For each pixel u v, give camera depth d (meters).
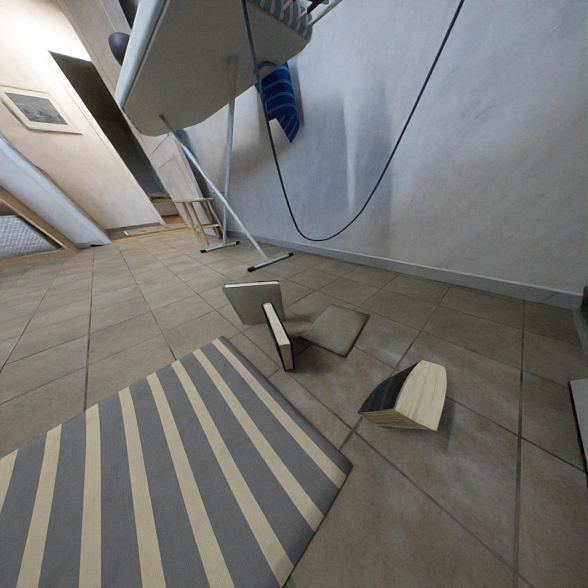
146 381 0.386
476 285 0.612
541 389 0.322
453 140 0.449
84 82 2.569
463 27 0.350
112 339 0.522
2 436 0.315
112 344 0.503
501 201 0.460
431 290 0.635
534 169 0.398
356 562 0.186
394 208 0.636
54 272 1.115
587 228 0.401
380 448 0.265
